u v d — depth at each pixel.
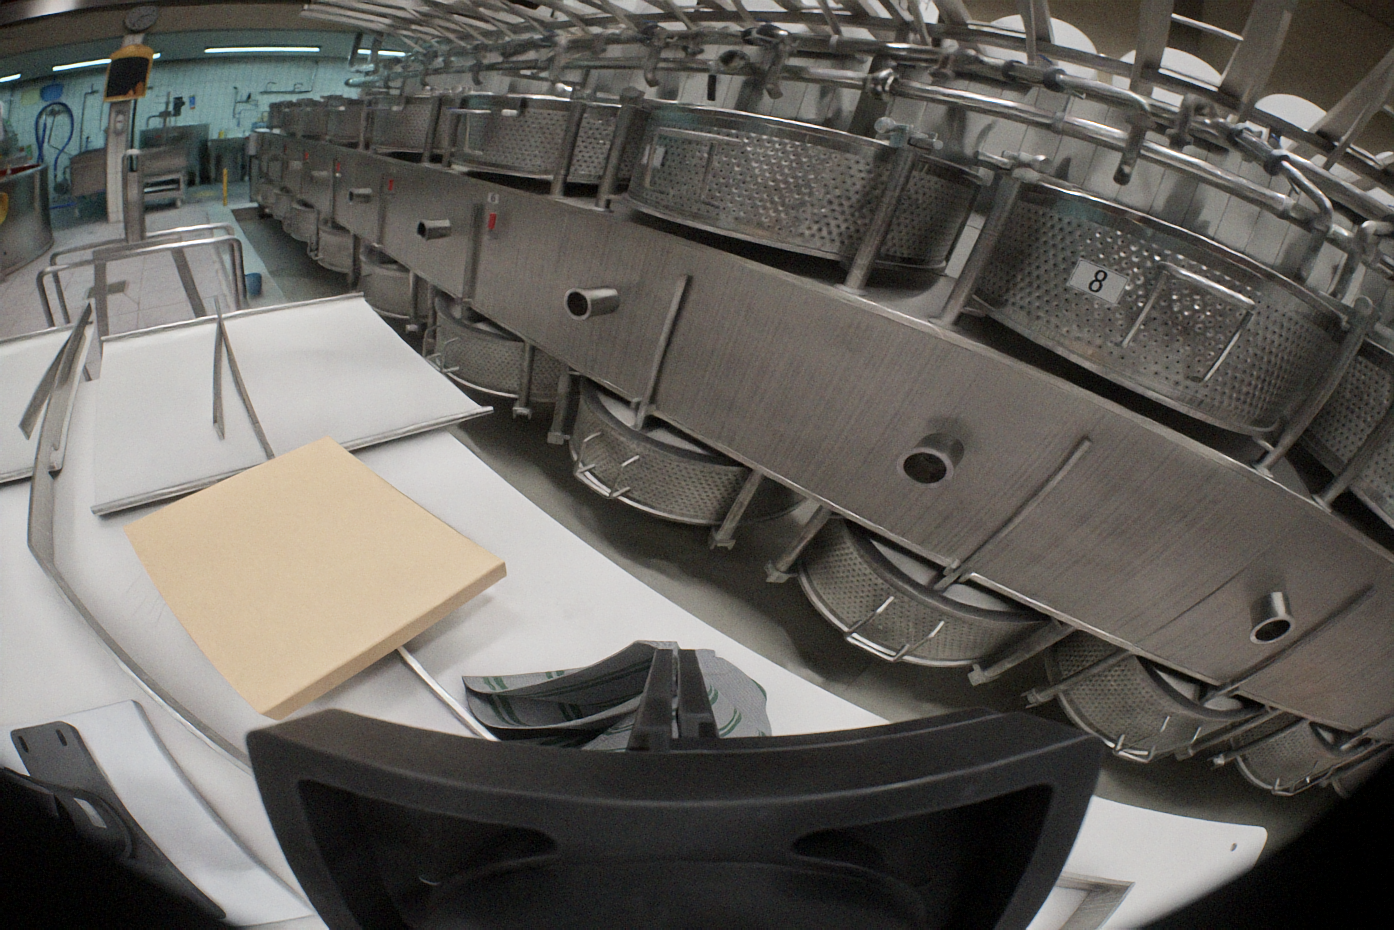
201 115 4.838
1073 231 0.532
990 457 0.686
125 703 0.116
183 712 0.133
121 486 0.293
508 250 1.246
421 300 1.791
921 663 0.792
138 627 0.186
